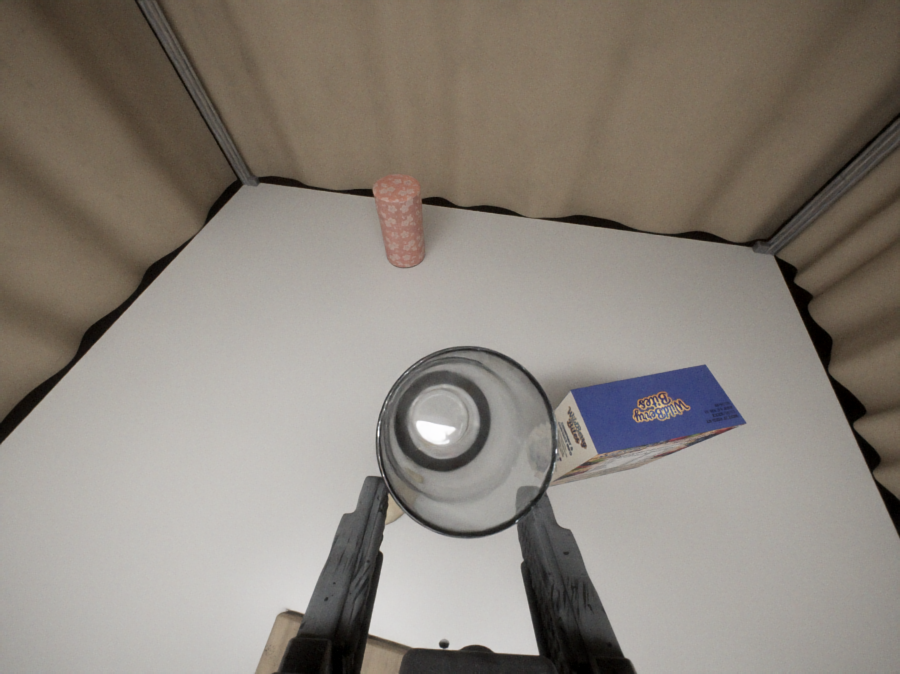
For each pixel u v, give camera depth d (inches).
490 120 24.33
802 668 13.60
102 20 20.87
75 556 15.96
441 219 29.39
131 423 19.53
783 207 24.85
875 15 16.64
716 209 26.39
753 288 24.68
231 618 14.65
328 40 22.56
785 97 19.75
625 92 21.52
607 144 24.32
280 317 23.66
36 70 18.00
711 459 18.09
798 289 37.12
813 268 23.67
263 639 14.26
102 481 17.80
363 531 4.93
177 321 23.56
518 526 6.32
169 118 25.88
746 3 16.85
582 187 27.23
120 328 23.28
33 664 13.90
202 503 17.17
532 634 14.26
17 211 18.44
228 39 23.86
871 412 19.07
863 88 18.45
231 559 15.83
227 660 13.91
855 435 51.61
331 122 26.94
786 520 16.48
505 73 21.80
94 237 22.37
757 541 16.01
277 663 13.33
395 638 14.23
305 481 17.69
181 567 15.68
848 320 21.31
